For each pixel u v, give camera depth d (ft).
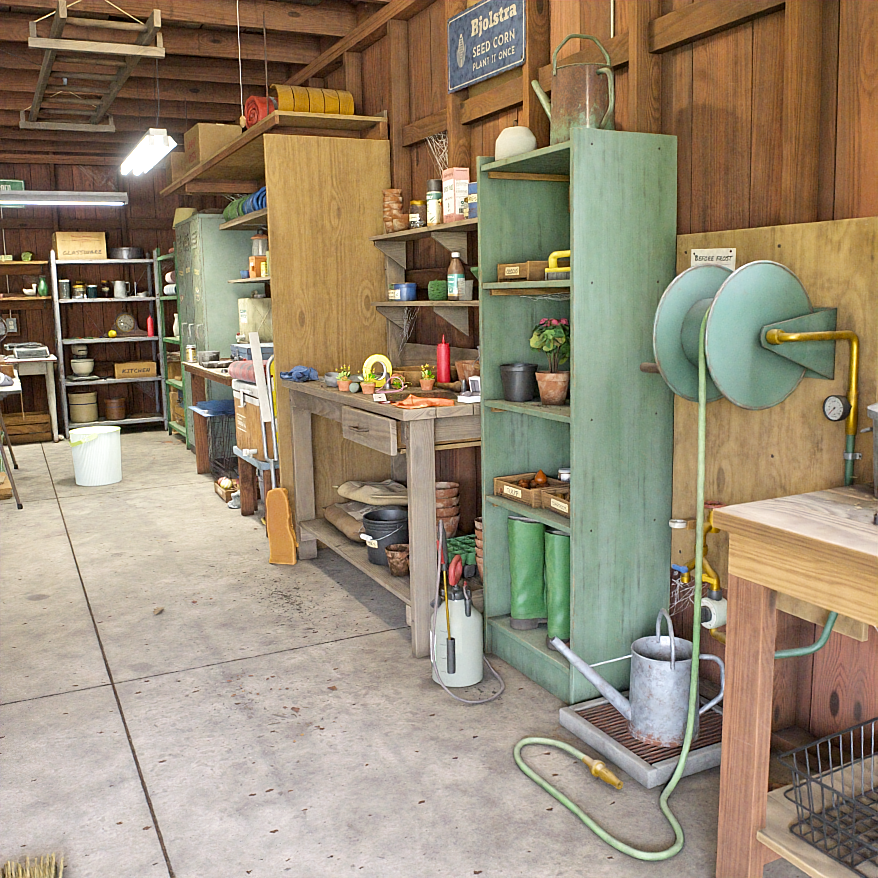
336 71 16.720
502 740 8.098
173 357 27.485
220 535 15.383
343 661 9.949
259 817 6.954
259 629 10.965
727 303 6.351
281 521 13.550
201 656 10.160
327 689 9.241
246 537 15.220
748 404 6.568
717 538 8.154
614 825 6.743
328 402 11.920
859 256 6.529
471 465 13.043
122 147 26.940
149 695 9.166
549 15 10.408
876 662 7.131
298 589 12.427
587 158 7.821
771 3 7.288
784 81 7.072
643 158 8.085
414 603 9.897
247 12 14.638
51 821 6.922
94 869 6.319
